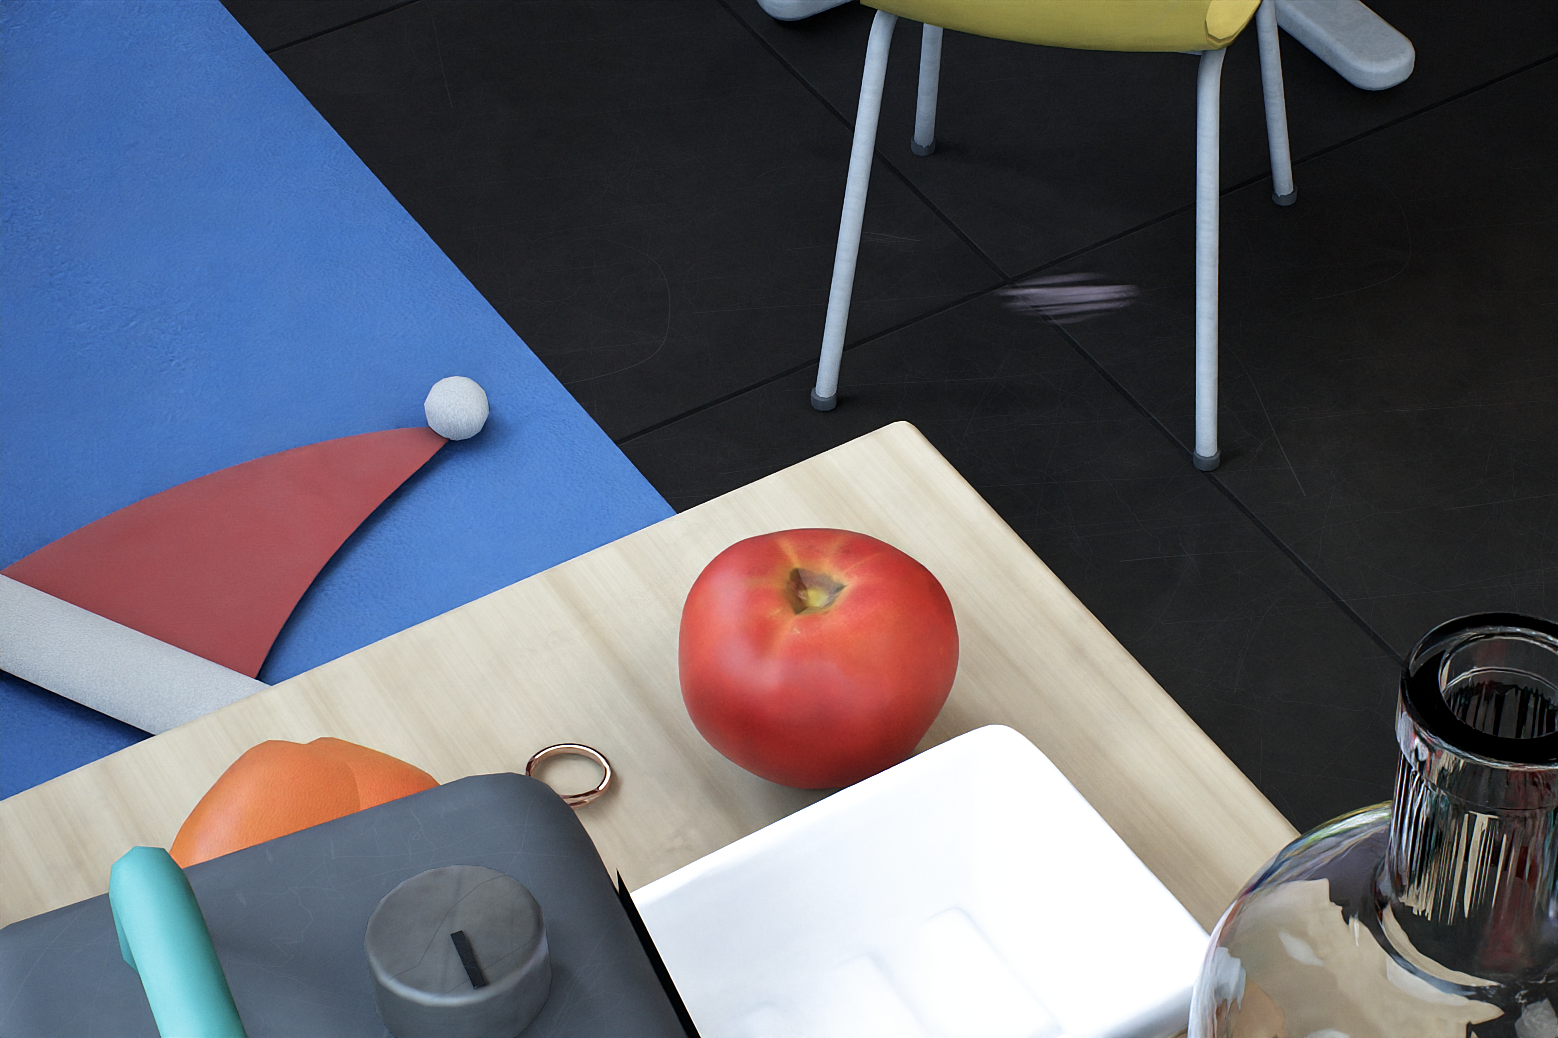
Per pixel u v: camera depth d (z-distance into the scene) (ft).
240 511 7.792
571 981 1.827
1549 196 8.598
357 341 8.306
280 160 8.864
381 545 7.764
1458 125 8.833
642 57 9.207
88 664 7.386
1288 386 8.101
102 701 7.337
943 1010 2.325
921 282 8.447
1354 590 7.583
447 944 1.783
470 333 8.318
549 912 1.866
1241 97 8.962
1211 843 2.527
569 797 2.566
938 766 2.377
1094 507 7.818
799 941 2.354
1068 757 2.597
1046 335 8.277
